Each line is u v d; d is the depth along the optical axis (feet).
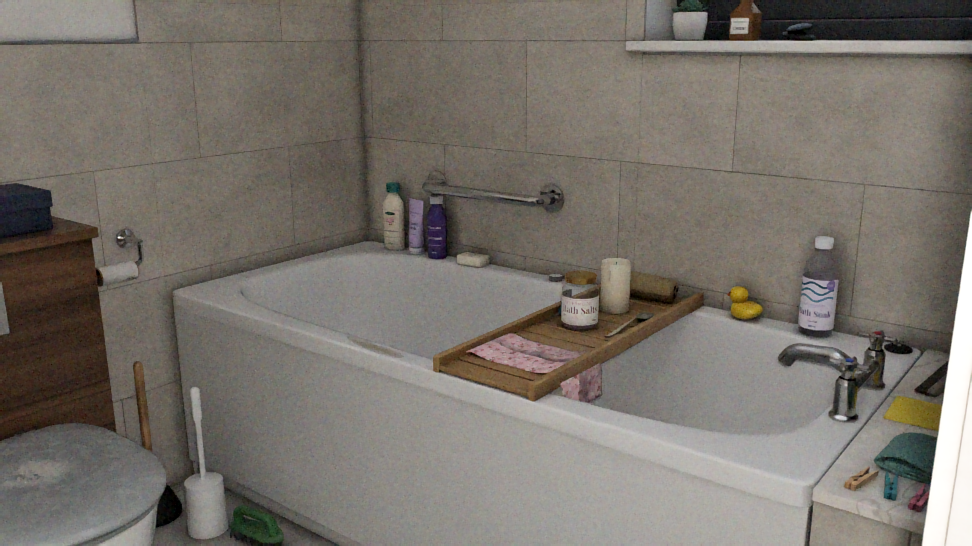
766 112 6.436
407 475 6.125
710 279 7.003
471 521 5.817
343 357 6.227
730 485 4.491
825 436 4.759
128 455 5.287
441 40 8.203
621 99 7.157
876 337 5.317
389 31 8.587
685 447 4.639
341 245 9.108
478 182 8.290
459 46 8.085
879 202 6.077
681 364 7.038
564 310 6.354
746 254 6.768
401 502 6.229
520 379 5.445
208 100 7.571
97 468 5.113
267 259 8.364
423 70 8.420
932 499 1.113
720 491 4.580
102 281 6.758
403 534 6.291
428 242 8.568
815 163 6.293
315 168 8.658
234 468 7.535
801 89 6.244
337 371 6.366
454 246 8.656
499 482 5.577
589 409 5.114
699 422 6.995
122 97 6.946
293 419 6.836
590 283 6.263
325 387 6.495
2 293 5.646
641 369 7.283
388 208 8.831
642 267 7.370
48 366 5.981
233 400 7.316
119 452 5.321
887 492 4.111
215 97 7.622
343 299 8.755
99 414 6.341
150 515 4.975
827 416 5.010
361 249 8.968
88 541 4.559
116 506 4.718
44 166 6.547
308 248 8.754
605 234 7.530
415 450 6.016
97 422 6.339
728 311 6.913
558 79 7.493
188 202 7.577
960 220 5.784
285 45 8.128
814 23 6.622
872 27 6.377
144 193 7.232
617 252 7.493
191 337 7.518
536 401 5.229
